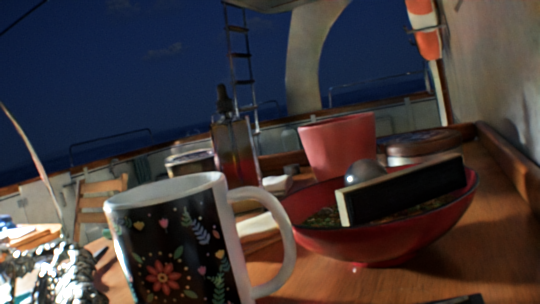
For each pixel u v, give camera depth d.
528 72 0.299
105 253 0.445
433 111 4.371
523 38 0.290
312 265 0.317
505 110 0.447
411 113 4.472
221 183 0.244
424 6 1.016
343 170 0.511
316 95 4.885
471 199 0.243
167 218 0.217
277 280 0.254
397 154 0.449
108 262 0.424
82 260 0.185
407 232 0.225
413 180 0.261
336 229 0.234
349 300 0.244
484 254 0.248
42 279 0.196
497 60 0.436
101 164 4.452
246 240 0.378
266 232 0.395
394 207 0.258
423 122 4.441
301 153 0.816
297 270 0.313
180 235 0.219
